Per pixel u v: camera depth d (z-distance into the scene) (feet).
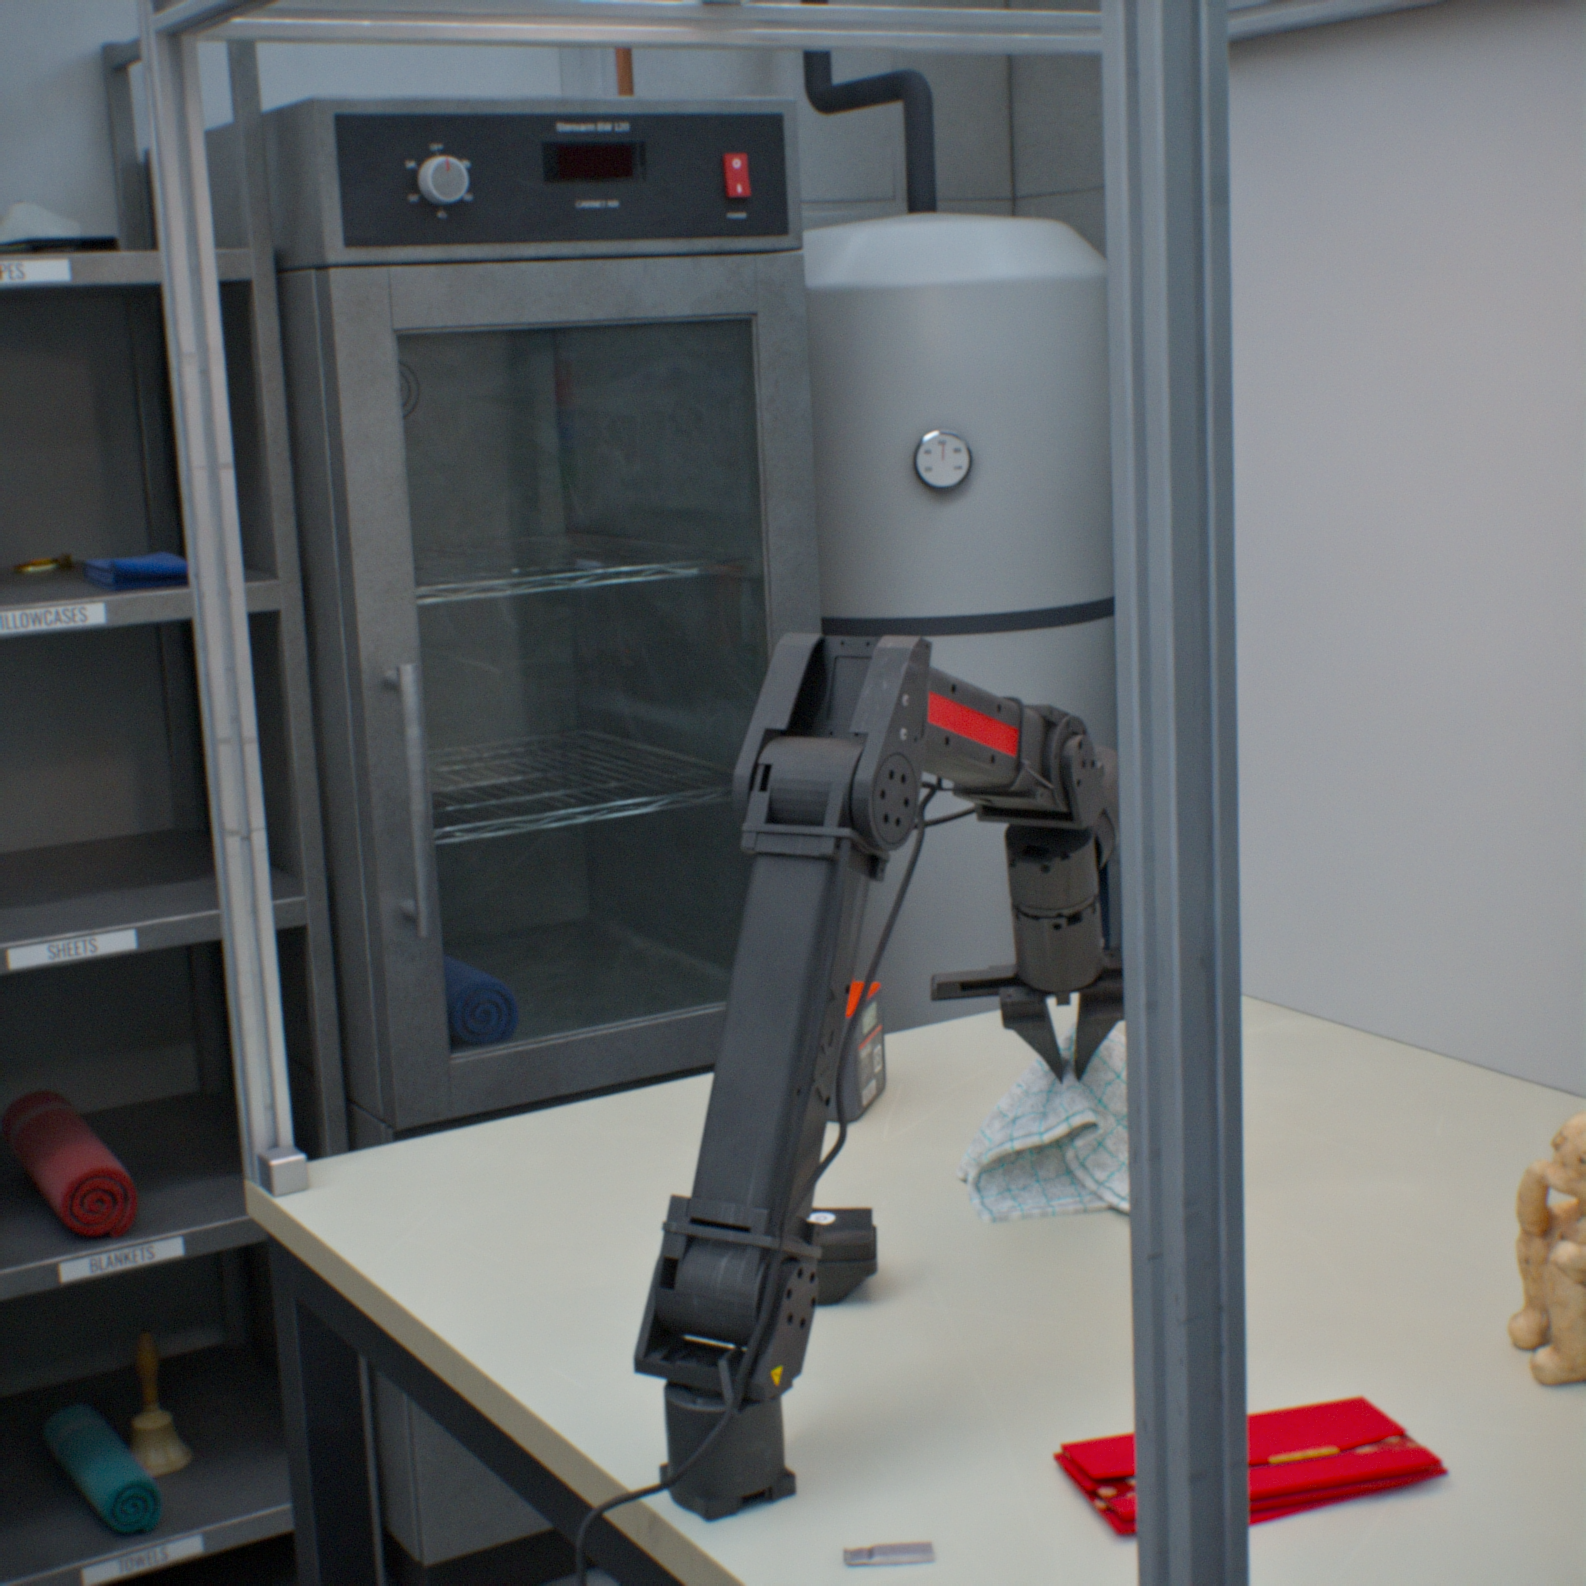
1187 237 2.639
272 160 8.334
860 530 9.826
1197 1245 2.812
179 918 8.483
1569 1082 6.046
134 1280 10.297
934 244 9.689
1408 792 6.386
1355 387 6.353
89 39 9.529
